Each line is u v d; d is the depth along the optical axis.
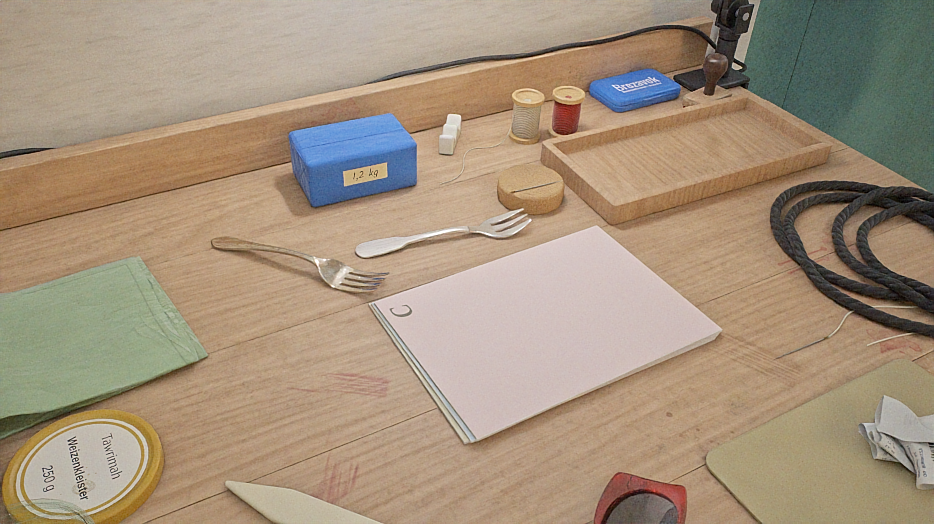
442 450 0.503
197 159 0.715
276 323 0.589
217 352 0.564
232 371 0.550
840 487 0.488
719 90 0.880
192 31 0.686
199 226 0.679
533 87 0.859
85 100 0.675
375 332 0.585
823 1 1.075
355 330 0.586
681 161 0.778
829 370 0.570
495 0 0.817
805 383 0.559
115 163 0.680
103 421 0.502
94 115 0.685
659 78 0.902
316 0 0.724
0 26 0.613
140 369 0.540
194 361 0.548
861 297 0.635
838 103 1.226
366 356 0.566
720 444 0.514
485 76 0.819
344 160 0.689
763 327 0.603
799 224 0.711
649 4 0.922
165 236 0.667
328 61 0.764
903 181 0.774
